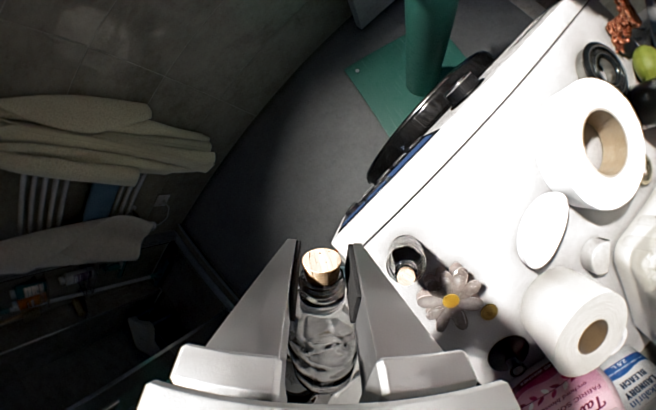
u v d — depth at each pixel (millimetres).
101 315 992
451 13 489
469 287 262
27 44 193
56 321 703
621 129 186
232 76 915
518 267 274
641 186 219
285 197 1257
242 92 1039
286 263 93
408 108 1091
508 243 275
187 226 1418
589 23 215
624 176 187
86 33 331
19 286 445
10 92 216
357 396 685
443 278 269
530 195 265
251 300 72
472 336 291
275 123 1244
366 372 67
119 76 516
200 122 973
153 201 1064
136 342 1273
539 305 232
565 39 231
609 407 126
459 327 268
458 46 1025
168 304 1490
